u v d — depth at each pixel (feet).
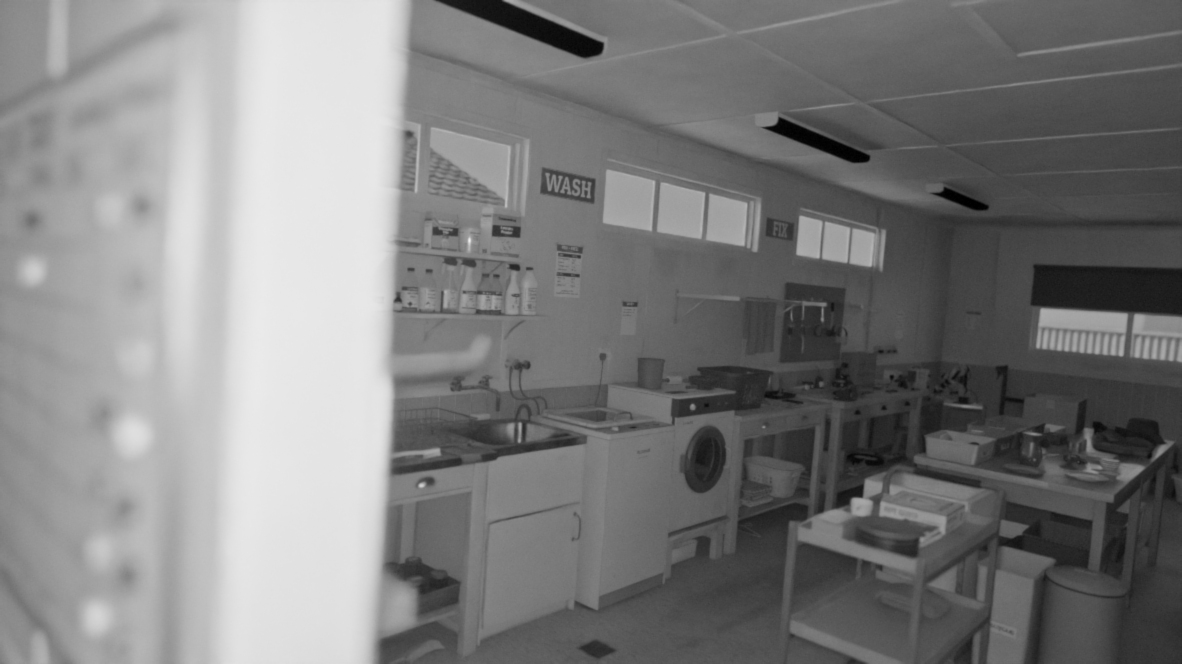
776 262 20.027
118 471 2.252
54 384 2.753
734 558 15.796
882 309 23.722
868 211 23.893
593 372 15.173
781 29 9.388
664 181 16.703
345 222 1.908
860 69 10.759
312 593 1.932
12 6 3.478
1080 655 10.476
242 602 1.802
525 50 10.956
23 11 3.328
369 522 2.037
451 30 10.296
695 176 17.043
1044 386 27.588
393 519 12.024
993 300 28.743
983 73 10.557
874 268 24.455
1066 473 12.503
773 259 19.901
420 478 10.088
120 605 2.232
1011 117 12.792
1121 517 16.171
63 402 2.669
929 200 22.930
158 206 2.035
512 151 13.485
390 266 11.597
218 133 1.887
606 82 12.361
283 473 1.848
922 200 23.032
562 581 12.408
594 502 12.673
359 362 1.972
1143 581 16.126
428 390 12.284
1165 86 10.574
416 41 10.888
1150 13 8.106
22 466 3.085
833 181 20.772
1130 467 13.739
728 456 15.560
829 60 10.456
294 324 1.835
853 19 8.895
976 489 12.448
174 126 1.959
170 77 1.980
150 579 2.061
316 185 1.844
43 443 2.856
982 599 11.251
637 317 16.028
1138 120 12.428
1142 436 16.438
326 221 1.871
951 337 29.770
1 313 3.375
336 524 1.965
